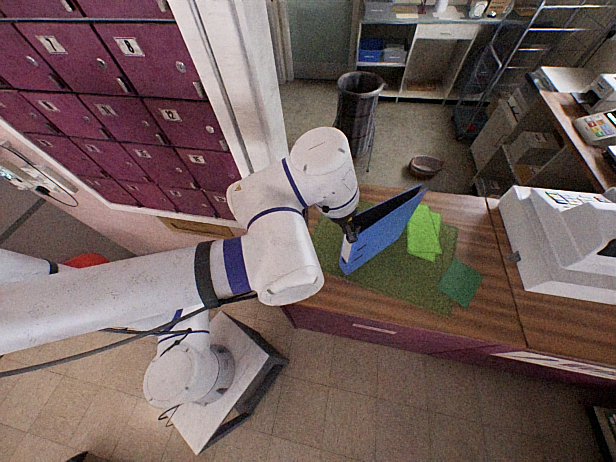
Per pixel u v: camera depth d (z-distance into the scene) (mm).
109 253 1637
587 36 1835
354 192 438
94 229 1522
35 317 257
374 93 1832
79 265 1270
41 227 1246
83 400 1463
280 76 3496
